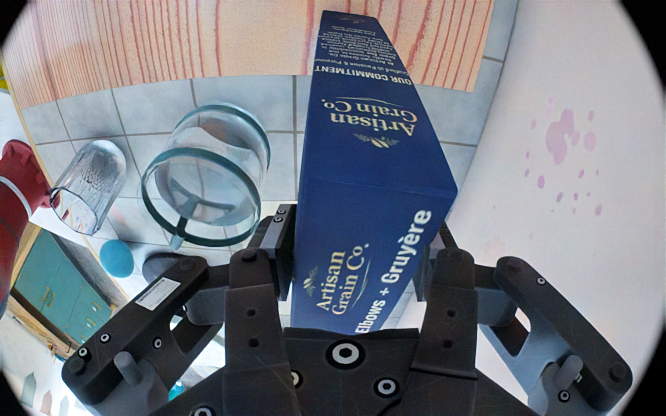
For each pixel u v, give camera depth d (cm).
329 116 10.2
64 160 33.5
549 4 16.1
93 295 240.2
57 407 190.9
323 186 8.4
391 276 11.3
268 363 5.4
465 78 26.4
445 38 23.8
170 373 7.5
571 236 16.8
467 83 26.7
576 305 15.3
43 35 20.5
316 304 12.9
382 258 10.5
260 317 6.5
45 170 34.5
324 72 12.9
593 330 5.4
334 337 6.8
